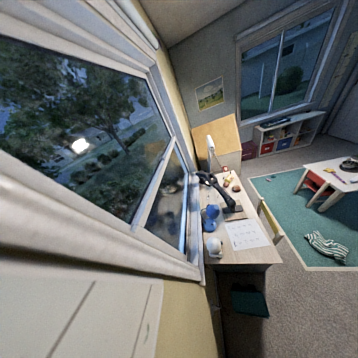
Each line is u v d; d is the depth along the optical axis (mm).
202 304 636
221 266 914
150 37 674
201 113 2225
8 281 109
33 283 122
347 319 792
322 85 1851
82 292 159
